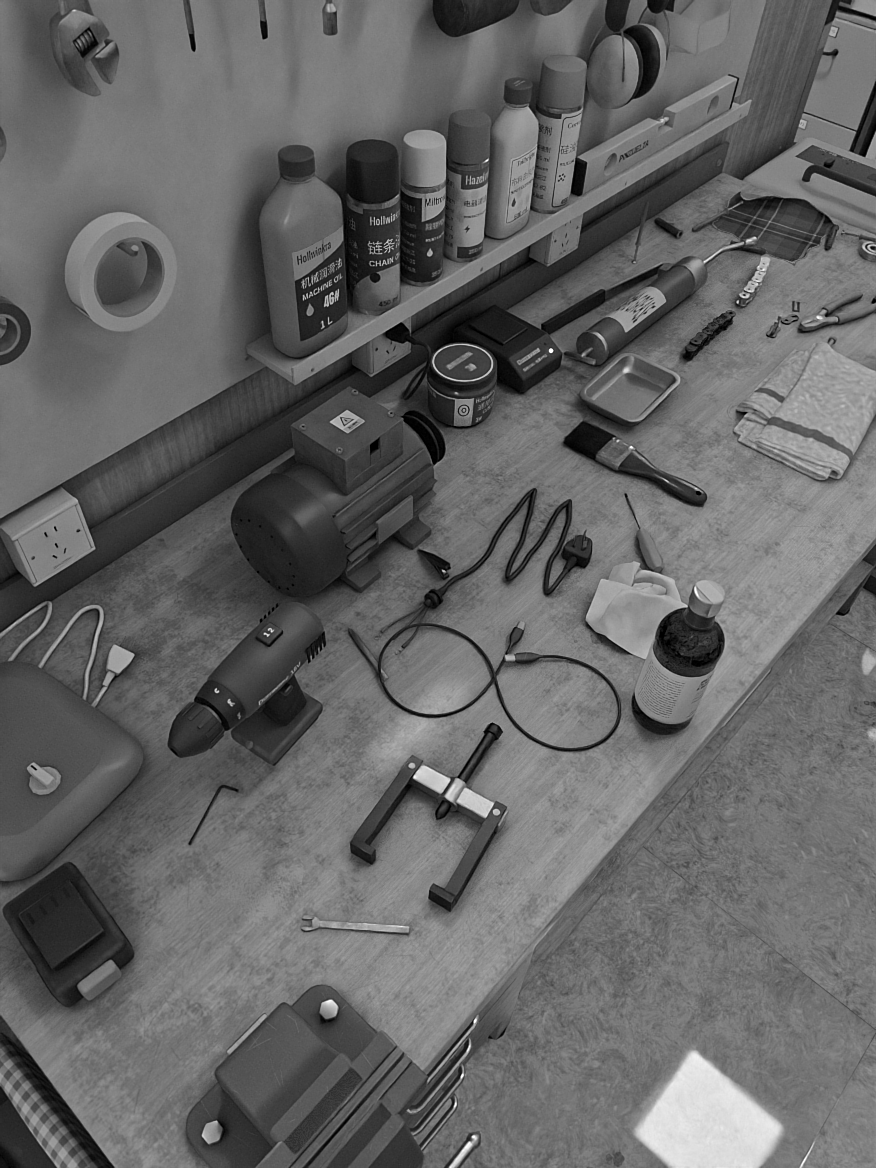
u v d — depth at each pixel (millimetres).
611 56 1330
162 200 966
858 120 3203
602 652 1142
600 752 1053
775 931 1796
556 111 1284
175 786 1010
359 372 1385
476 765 1021
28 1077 924
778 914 1817
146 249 950
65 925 857
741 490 1331
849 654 2224
